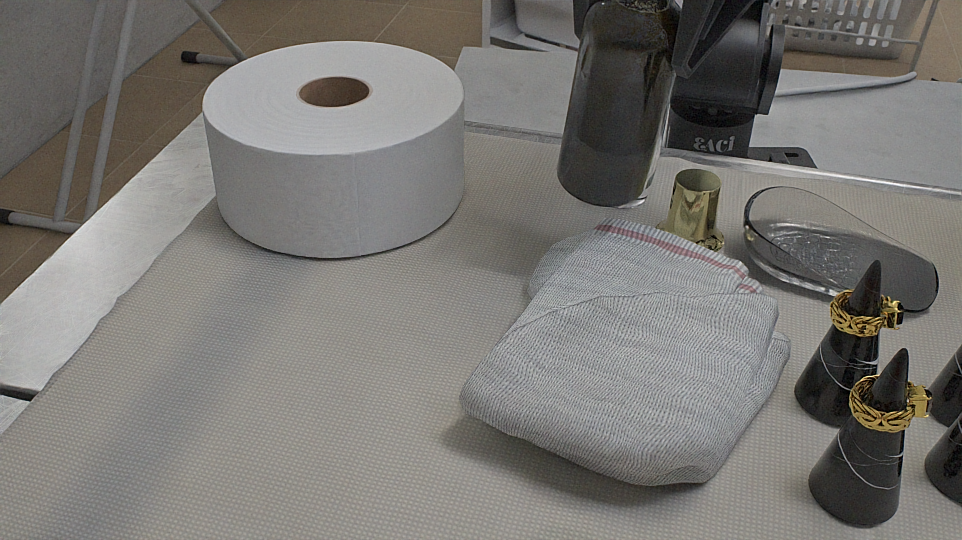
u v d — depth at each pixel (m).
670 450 0.353
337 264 0.502
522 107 0.854
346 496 0.376
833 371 0.399
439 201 0.517
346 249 0.498
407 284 0.488
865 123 0.837
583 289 0.430
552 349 0.385
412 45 2.744
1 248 1.928
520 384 0.379
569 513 0.370
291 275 0.492
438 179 0.508
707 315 0.386
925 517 0.368
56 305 0.474
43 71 2.233
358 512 0.371
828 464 0.368
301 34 2.805
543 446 0.393
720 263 0.451
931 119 0.845
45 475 0.382
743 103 0.675
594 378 0.374
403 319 0.463
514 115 0.841
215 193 0.560
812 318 0.469
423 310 0.471
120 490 0.377
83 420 0.407
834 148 0.800
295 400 0.419
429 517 0.368
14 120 2.163
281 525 0.364
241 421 0.409
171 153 0.597
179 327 0.459
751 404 0.392
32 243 1.944
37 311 0.470
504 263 0.503
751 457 0.395
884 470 0.353
